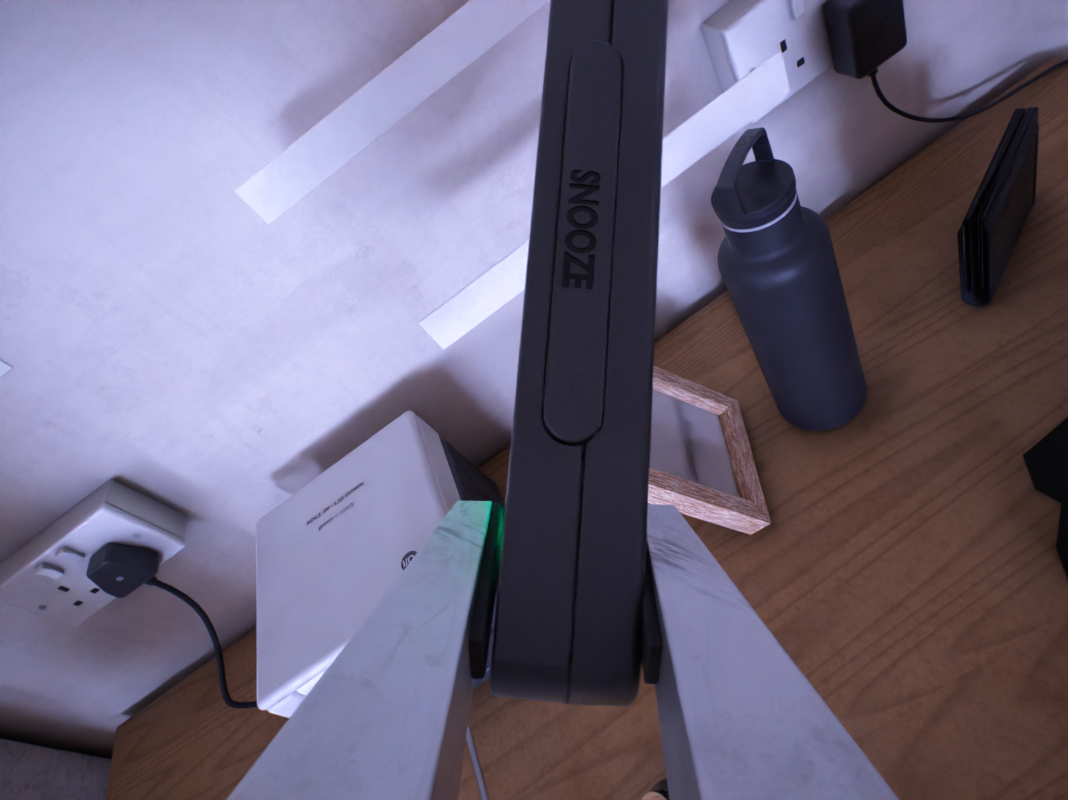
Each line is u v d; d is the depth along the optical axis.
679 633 0.084
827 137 0.625
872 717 0.401
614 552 0.094
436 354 0.621
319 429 0.627
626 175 0.108
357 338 0.581
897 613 0.427
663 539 0.104
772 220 0.381
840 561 0.464
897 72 0.607
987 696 0.379
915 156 0.654
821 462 0.515
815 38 0.513
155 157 0.442
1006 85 0.663
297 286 0.532
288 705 0.467
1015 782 0.352
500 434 0.716
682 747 0.072
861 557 0.459
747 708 0.073
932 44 0.602
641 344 0.102
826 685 0.424
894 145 0.660
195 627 0.734
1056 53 0.660
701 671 0.078
